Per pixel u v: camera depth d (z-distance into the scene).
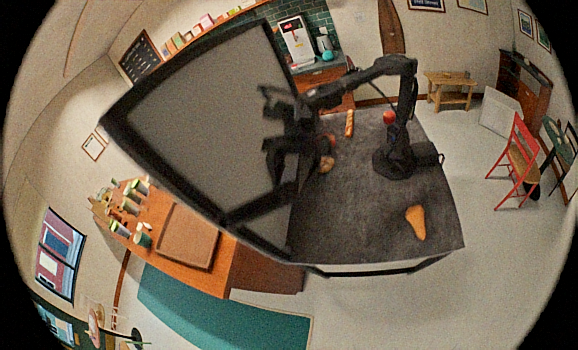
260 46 0.635
